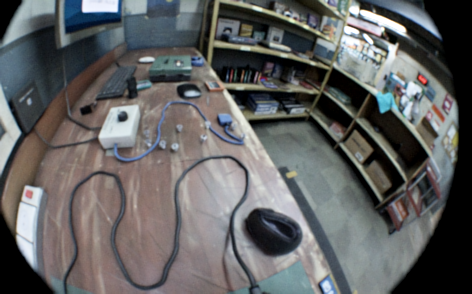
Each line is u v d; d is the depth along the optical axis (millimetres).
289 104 1808
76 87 411
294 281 137
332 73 1921
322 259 164
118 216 190
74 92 399
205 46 1326
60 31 143
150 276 130
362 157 1224
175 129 395
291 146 1521
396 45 1296
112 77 564
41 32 135
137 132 363
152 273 135
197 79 672
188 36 1210
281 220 179
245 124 456
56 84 290
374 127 1163
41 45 159
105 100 454
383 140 1023
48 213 120
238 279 149
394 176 875
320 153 1492
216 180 297
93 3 232
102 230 162
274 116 1688
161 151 331
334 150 1567
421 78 936
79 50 404
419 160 509
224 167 325
